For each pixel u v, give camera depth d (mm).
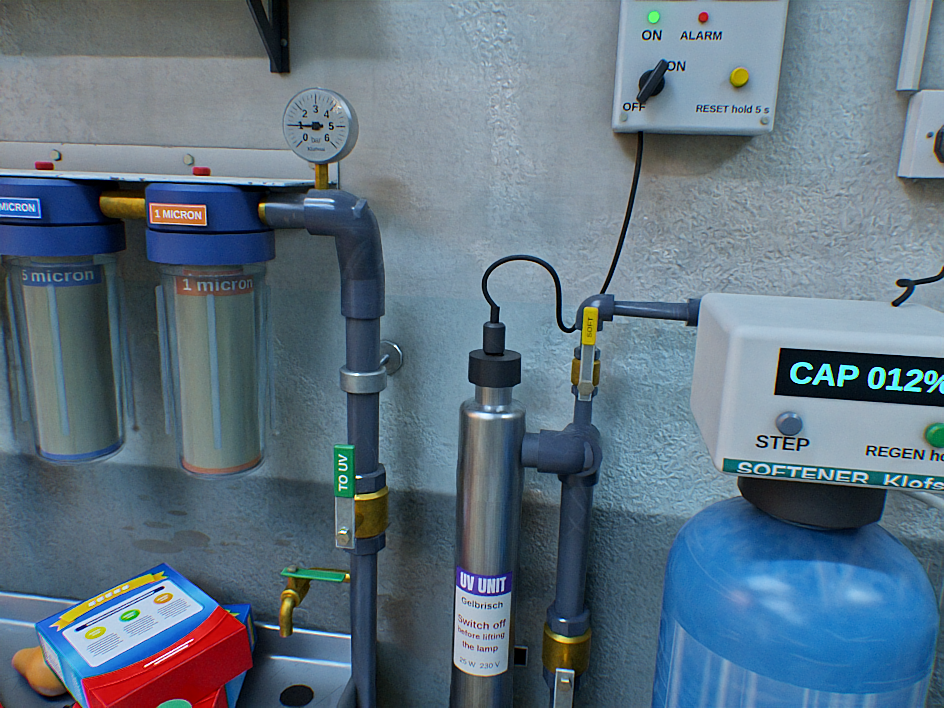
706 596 636
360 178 905
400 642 1048
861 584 597
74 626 903
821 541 624
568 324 908
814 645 582
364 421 850
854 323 575
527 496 968
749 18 739
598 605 989
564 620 908
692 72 759
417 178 895
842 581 597
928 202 817
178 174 935
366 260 793
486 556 844
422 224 907
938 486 556
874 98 801
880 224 829
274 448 1008
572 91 846
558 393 930
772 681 599
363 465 863
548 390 931
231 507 1039
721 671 626
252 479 1024
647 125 777
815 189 831
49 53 928
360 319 821
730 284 868
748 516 669
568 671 869
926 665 607
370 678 936
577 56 837
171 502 1052
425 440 972
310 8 868
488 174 881
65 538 1093
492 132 870
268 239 801
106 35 912
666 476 934
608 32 826
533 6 832
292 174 913
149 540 1072
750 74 751
